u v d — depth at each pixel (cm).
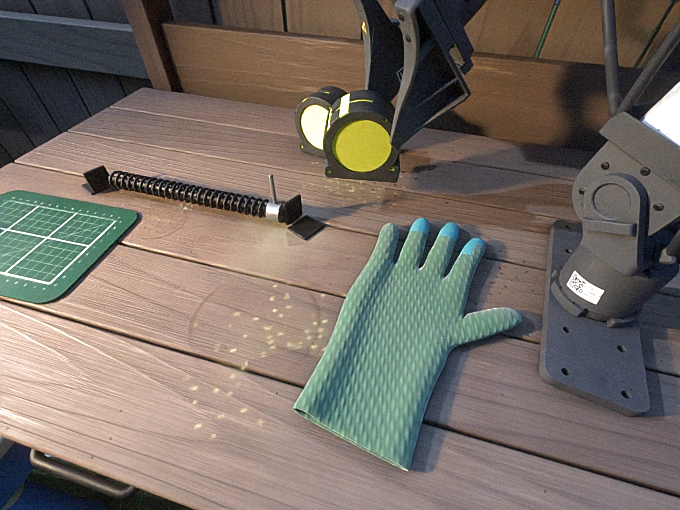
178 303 30.6
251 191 42.0
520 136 53.6
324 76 55.2
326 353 26.2
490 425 24.0
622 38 50.1
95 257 33.8
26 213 38.1
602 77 45.5
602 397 24.5
